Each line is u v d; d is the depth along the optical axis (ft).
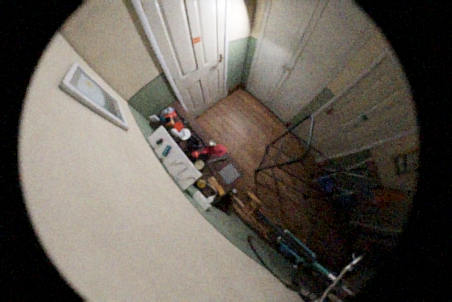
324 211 5.256
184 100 4.932
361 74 1.249
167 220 1.039
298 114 5.274
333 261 3.706
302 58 2.896
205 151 3.516
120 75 1.940
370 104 1.494
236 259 1.322
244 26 3.011
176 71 3.318
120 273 0.218
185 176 2.274
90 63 1.005
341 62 1.675
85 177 0.444
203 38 2.757
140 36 1.483
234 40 3.547
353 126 2.662
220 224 2.323
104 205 0.483
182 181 2.248
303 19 1.509
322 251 4.313
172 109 3.937
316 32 1.594
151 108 3.817
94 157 0.636
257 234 4.775
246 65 5.560
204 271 0.708
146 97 3.256
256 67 5.198
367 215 2.792
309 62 2.786
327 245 4.402
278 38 2.917
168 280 0.399
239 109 7.105
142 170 1.373
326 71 2.455
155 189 1.337
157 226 0.832
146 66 2.361
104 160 0.756
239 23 2.767
